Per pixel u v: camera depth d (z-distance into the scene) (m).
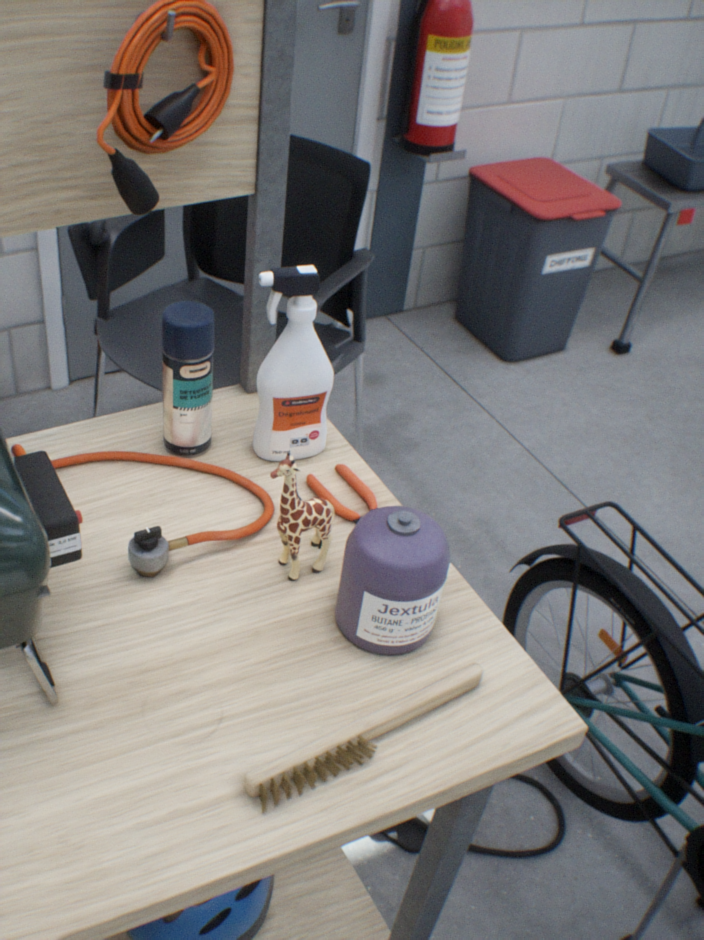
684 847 1.527
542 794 1.881
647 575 1.527
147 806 0.903
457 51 2.492
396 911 1.701
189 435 1.263
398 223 3.002
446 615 1.085
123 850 0.869
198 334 1.166
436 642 1.056
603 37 2.857
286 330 1.181
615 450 2.702
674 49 2.988
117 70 0.964
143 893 0.838
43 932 0.809
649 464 2.657
